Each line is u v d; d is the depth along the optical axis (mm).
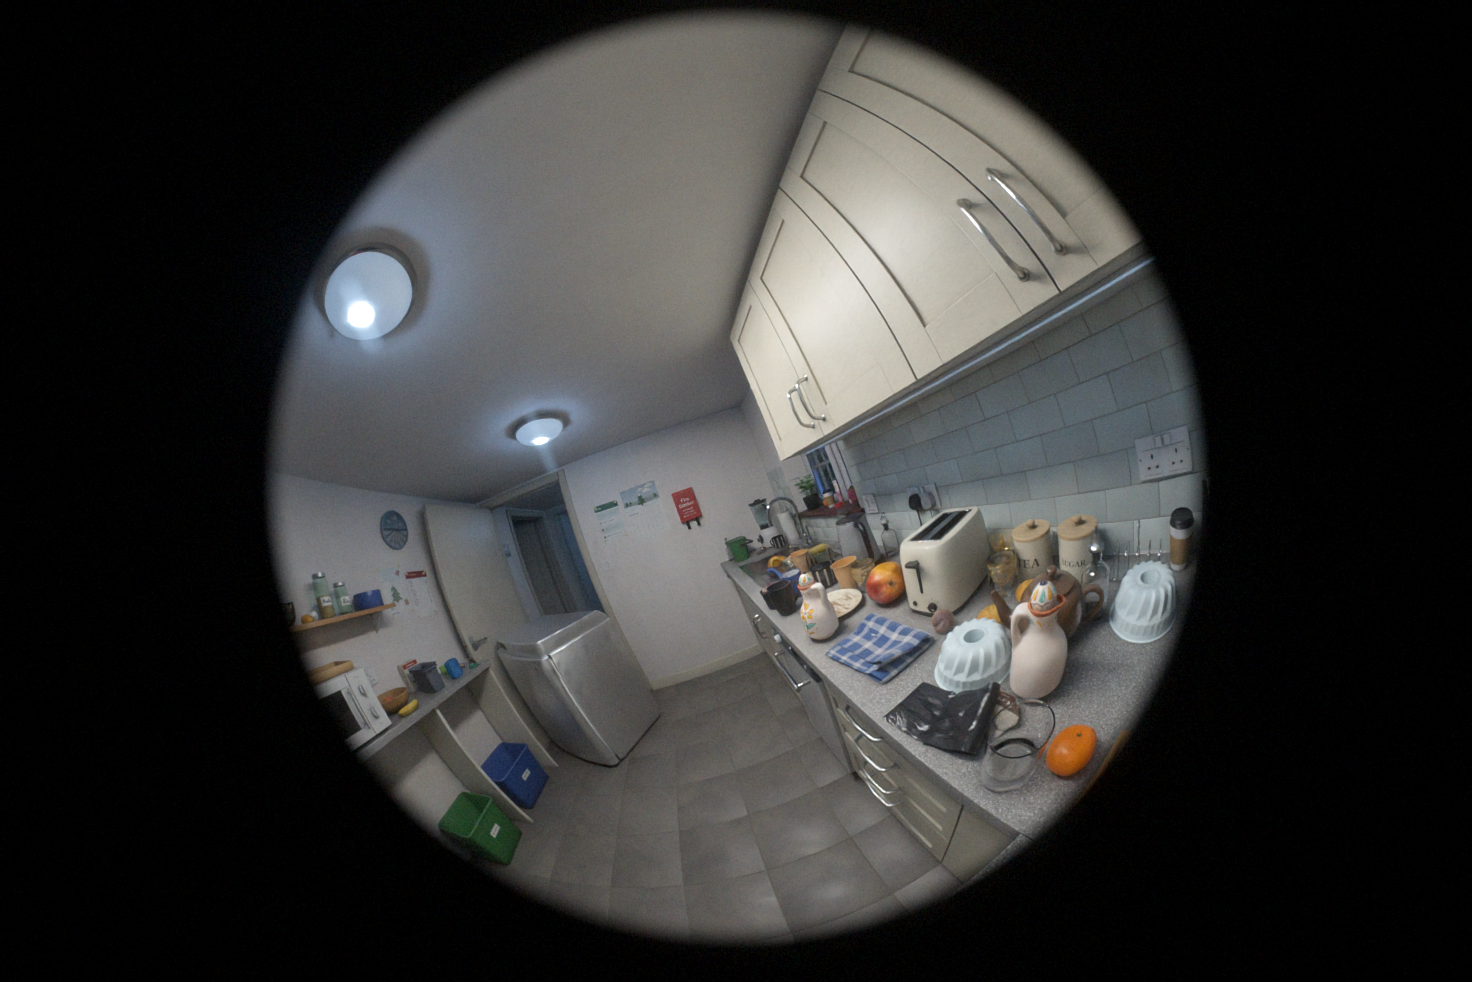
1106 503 255
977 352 348
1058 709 119
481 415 981
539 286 580
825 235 475
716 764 1046
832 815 539
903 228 307
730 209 578
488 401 928
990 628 317
